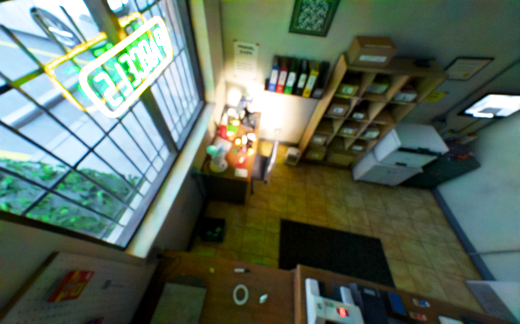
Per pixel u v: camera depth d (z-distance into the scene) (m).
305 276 1.424
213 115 2.316
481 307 2.292
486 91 2.329
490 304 2.235
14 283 0.635
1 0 0.513
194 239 2.372
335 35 2.016
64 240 0.738
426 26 1.906
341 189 3.007
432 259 2.517
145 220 1.411
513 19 1.852
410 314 1.364
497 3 1.779
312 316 1.221
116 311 1.101
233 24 2.068
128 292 1.168
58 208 1.600
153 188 1.539
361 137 2.627
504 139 2.481
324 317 1.174
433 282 2.367
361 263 2.385
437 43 2.001
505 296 2.133
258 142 3.482
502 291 2.148
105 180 1.787
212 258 1.569
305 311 1.310
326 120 2.799
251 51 2.246
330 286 1.406
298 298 1.374
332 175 3.160
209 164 2.206
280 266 2.270
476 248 2.547
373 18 1.886
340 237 2.544
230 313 1.383
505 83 2.251
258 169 2.547
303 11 1.885
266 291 1.471
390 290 1.438
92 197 1.685
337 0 1.800
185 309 1.332
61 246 0.734
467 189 2.708
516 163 2.354
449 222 2.839
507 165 2.412
